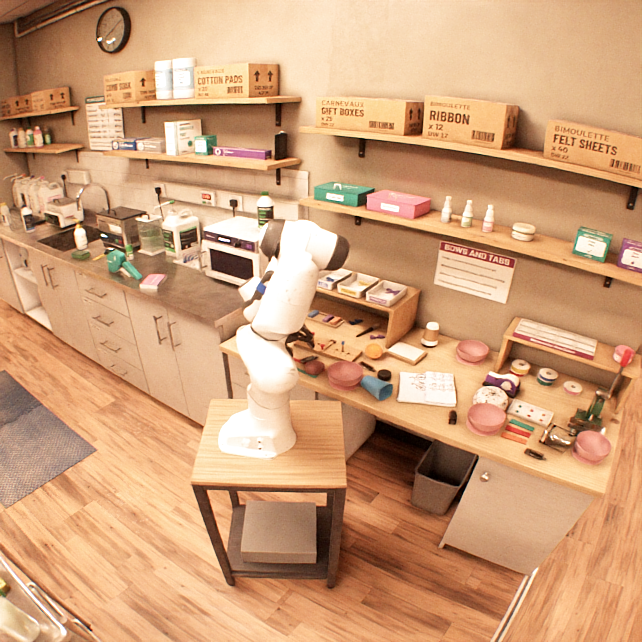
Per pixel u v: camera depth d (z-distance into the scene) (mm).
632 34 1017
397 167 1724
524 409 1529
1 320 3458
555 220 1481
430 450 2018
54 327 3023
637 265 1257
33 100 2587
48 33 2498
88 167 2882
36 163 3309
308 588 1639
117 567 1657
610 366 1436
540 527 1415
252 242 1891
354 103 1490
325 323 2024
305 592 1621
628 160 1094
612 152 1112
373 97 1626
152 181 2494
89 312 2529
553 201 1453
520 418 1494
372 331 1991
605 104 1190
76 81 2554
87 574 1603
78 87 2570
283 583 1657
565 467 1281
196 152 2048
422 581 1661
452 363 1786
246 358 1157
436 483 1853
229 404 1502
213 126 2122
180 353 2127
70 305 2659
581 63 1163
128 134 2500
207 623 1468
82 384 2767
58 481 2050
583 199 1388
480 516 1554
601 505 1947
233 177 2202
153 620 1453
